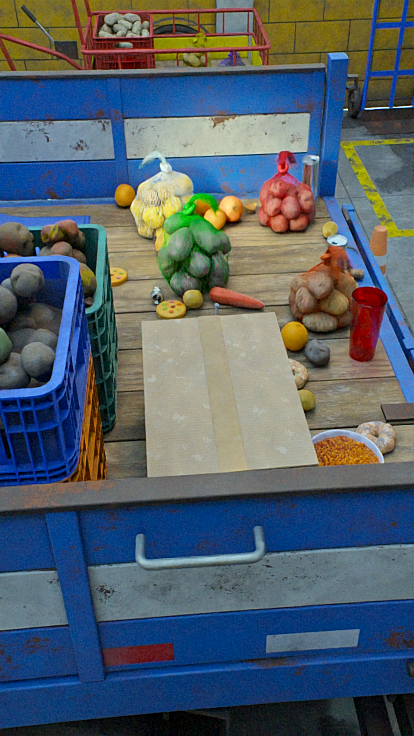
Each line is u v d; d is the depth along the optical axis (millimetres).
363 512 976
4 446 1106
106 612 1062
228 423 1286
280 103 2312
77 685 1158
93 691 1172
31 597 1026
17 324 1186
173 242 1919
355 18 5200
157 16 5083
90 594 1021
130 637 1104
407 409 1633
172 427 1280
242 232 2292
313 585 1064
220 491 921
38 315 1217
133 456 1535
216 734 1956
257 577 1042
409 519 992
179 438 1259
